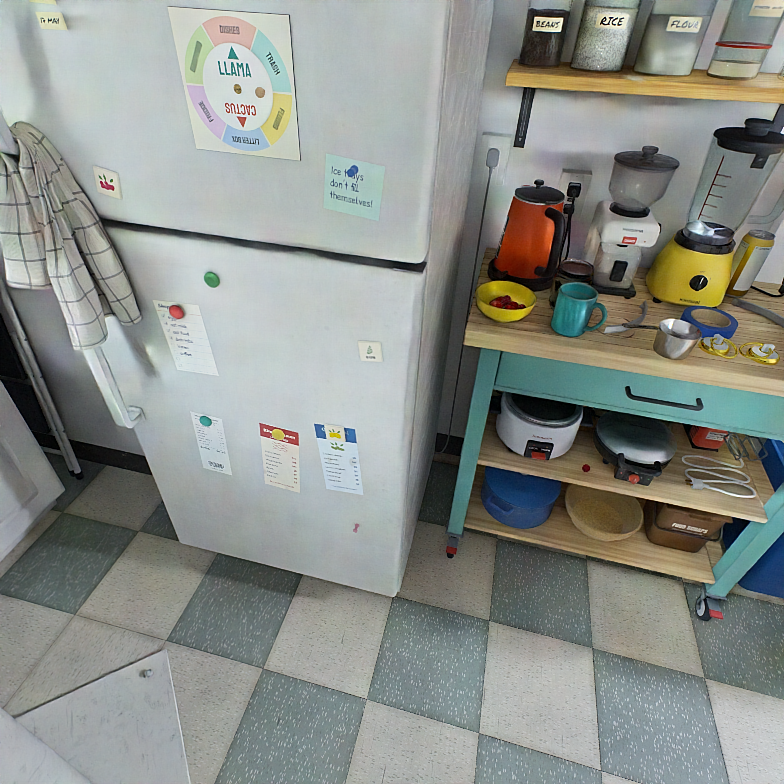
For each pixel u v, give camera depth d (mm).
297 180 762
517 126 1289
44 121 807
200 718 1321
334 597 1585
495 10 1163
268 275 881
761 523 1318
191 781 1221
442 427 2006
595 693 1400
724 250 1153
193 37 676
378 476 1145
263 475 1253
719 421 1149
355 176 736
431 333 1106
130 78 731
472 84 1000
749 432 1150
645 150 1112
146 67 716
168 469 1341
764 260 1216
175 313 975
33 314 1550
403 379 951
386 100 665
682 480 1381
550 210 1155
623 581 1662
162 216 860
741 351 1075
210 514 1431
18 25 726
